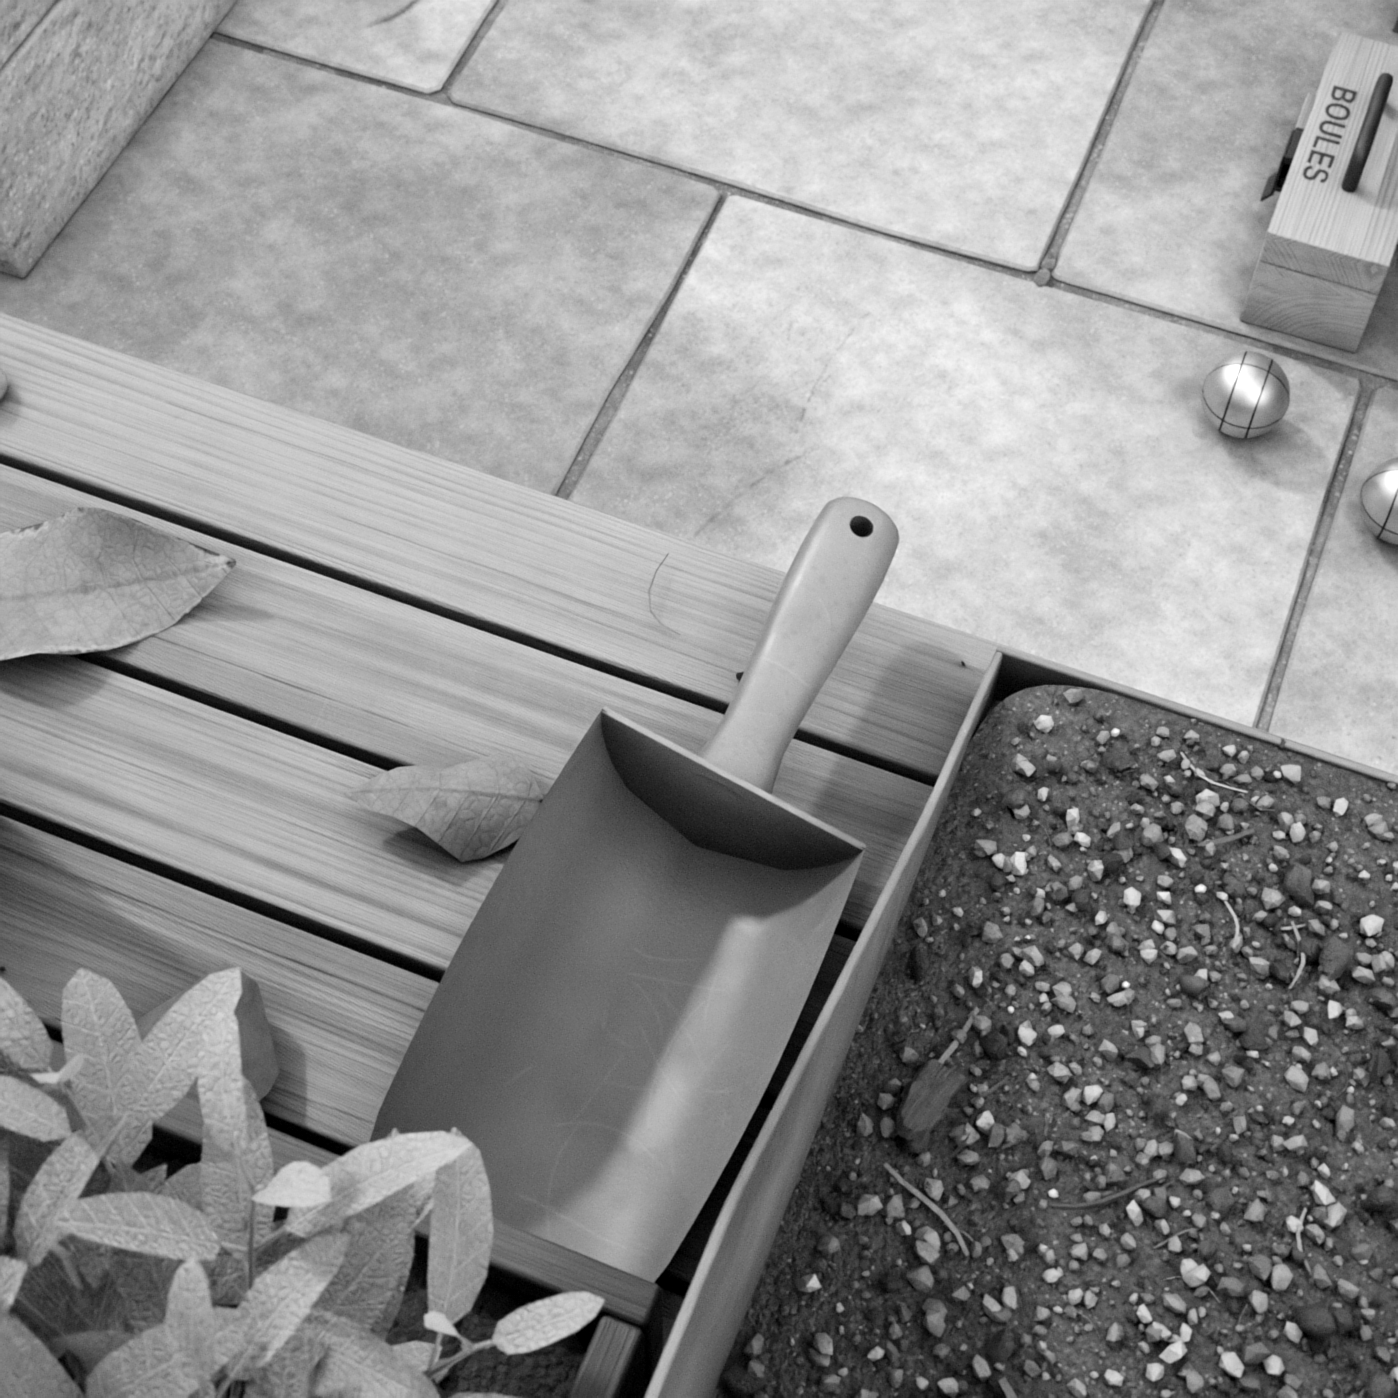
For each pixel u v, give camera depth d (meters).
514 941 0.699
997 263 1.965
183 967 0.732
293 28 2.119
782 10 2.138
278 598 0.812
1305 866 0.718
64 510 0.833
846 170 2.021
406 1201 0.505
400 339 1.908
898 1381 0.625
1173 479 1.831
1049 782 0.734
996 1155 0.664
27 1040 0.470
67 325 1.914
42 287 1.937
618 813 0.738
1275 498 1.821
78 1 1.877
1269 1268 0.640
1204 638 1.746
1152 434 1.857
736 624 0.807
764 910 0.734
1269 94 2.079
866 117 2.059
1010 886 0.713
